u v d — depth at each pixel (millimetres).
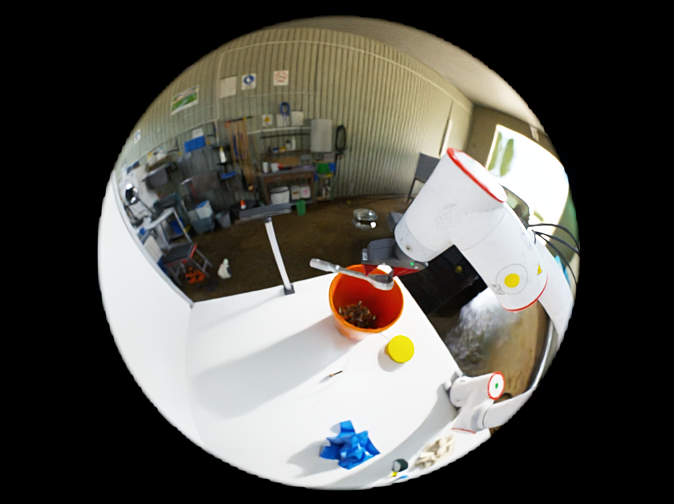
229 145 1792
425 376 459
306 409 368
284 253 1994
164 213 1193
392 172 3459
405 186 3923
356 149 2768
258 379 428
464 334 1198
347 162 2923
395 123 2526
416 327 642
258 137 1968
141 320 216
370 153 2926
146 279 306
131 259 227
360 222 2525
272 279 1660
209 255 1845
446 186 108
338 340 596
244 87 1203
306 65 1249
